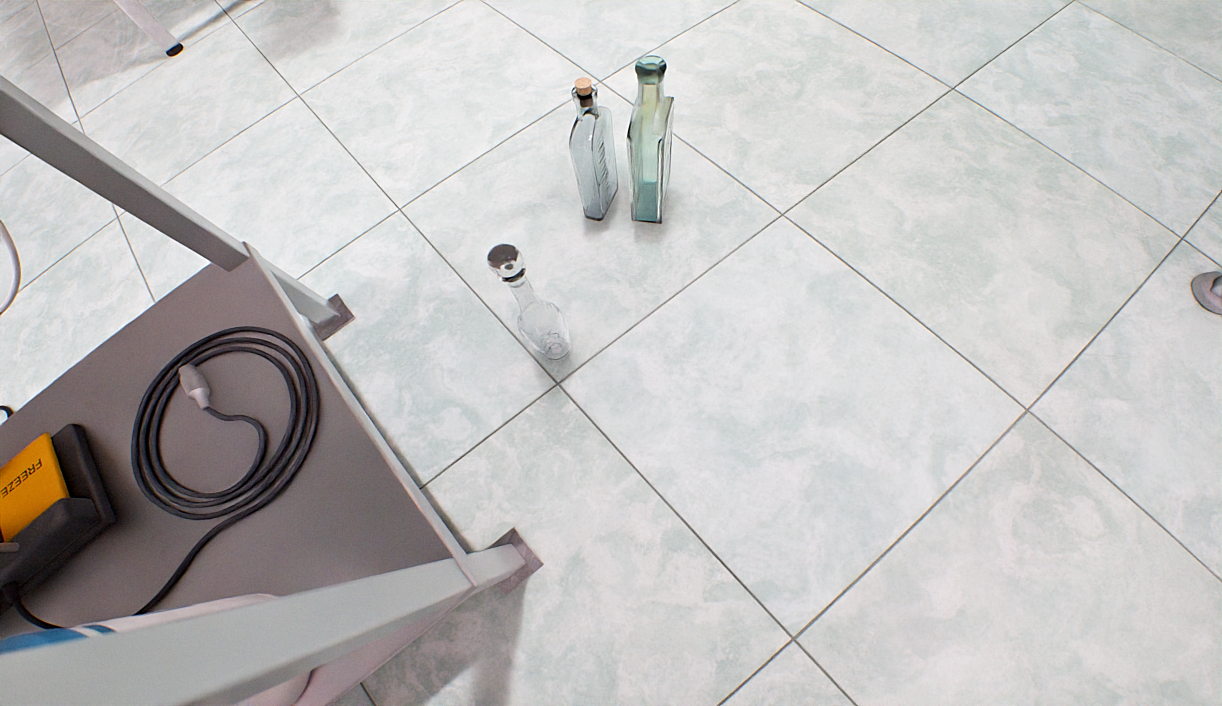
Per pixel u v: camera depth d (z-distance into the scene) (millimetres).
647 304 607
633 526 520
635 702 463
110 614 365
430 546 366
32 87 926
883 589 479
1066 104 669
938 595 472
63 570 380
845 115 687
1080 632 447
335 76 811
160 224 390
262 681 160
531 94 750
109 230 739
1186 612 442
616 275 625
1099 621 449
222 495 388
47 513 354
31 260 737
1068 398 526
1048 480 499
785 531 506
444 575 326
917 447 523
